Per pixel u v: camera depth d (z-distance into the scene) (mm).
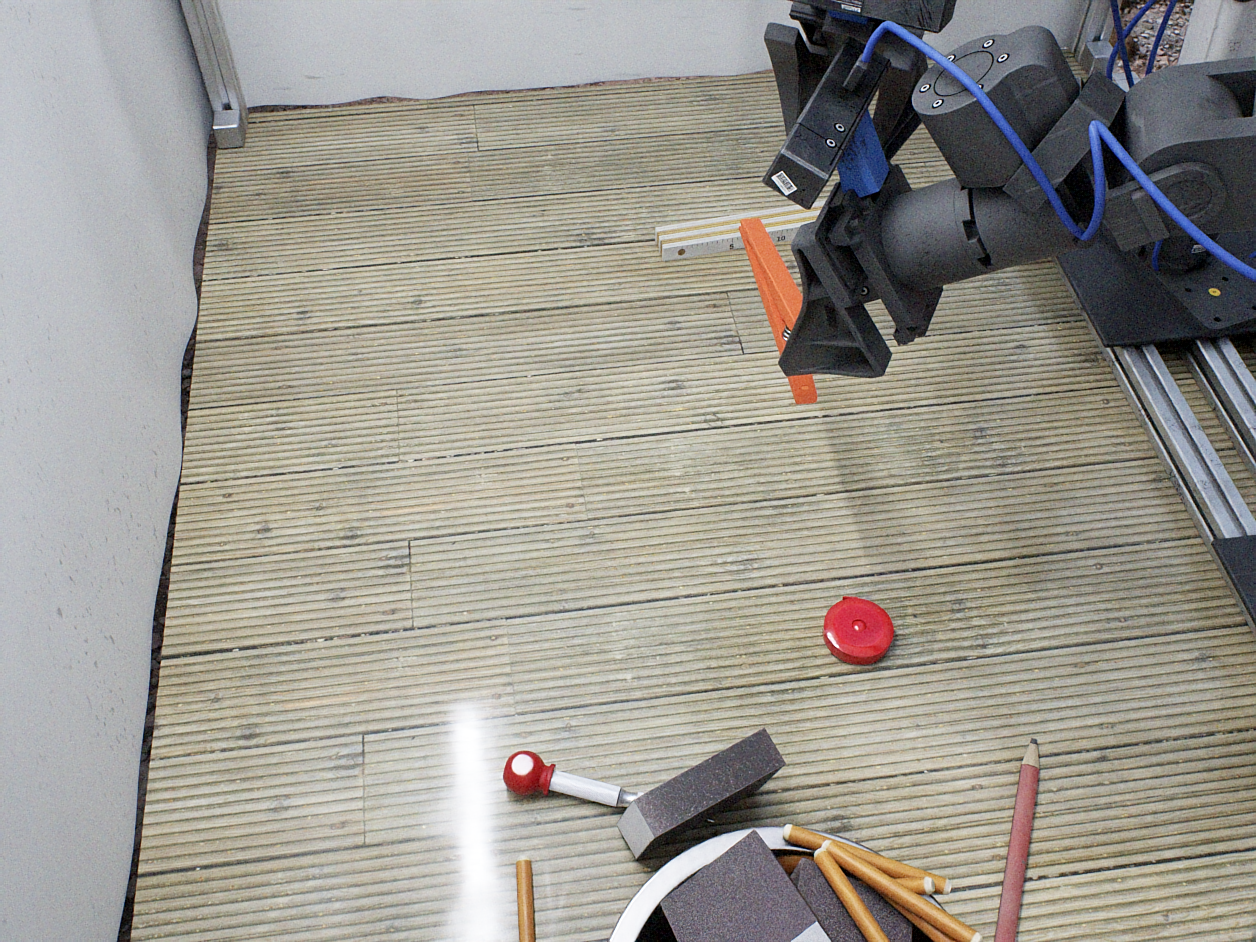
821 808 843
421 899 803
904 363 1109
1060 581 960
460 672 909
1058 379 1096
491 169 1284
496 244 1210
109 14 1002
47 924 684
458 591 954
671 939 749
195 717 886
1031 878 812
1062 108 612
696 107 1354
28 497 717
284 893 805
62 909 706
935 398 1082
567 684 903
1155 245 1097
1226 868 817
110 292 897
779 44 752
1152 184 586
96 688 795
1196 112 607
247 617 939
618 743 873
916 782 855
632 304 1156
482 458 1038
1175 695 898
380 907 800
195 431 1057
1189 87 621
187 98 1235
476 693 898
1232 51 936
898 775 858
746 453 1042
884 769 861
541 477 1025
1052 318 1145
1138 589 956
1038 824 836
